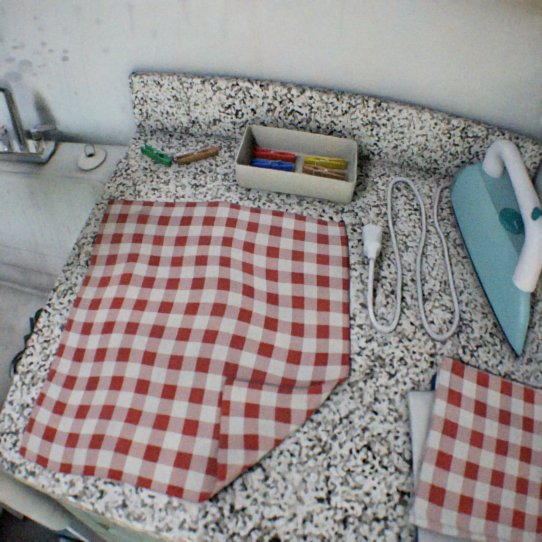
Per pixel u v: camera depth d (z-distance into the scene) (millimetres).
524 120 651
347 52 649
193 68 709
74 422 455
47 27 672
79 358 504
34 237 873
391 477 438
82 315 541
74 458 430
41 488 413
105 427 456
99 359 506
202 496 418
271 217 655
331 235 638
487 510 395
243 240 627
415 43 614
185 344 526
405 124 689
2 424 441
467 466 426
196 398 486
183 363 511
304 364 517
